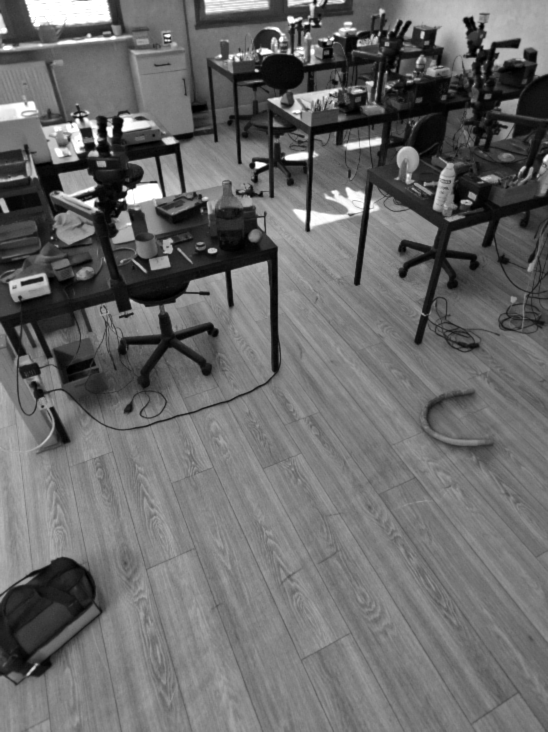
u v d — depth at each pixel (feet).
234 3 15.529
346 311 9.570
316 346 8.831
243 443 7.274
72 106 15.454
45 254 6.392
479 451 7.135
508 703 4.908
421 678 5.071
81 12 14.064
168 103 15.427
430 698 4.944
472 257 10.398
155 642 5.336
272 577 5.836
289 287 10.174
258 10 15.929
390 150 15.616
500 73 12.263
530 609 5.551
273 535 6.221
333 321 9.347
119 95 15.826
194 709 4.893
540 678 5.062
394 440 7.291
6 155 7.950
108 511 6.483
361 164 14.818
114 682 5.067
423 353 8.673
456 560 5.968
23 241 6.677
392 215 12.433
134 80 15.345
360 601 5.629
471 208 7.443
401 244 10.914
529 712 4.852
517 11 13.084
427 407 7.631
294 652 5.255
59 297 5.863
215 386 8.128
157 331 9.174
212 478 6.839
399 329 9.159
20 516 6.441
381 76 10.811
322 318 9.417
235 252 6.575
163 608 5.591
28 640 4.890
